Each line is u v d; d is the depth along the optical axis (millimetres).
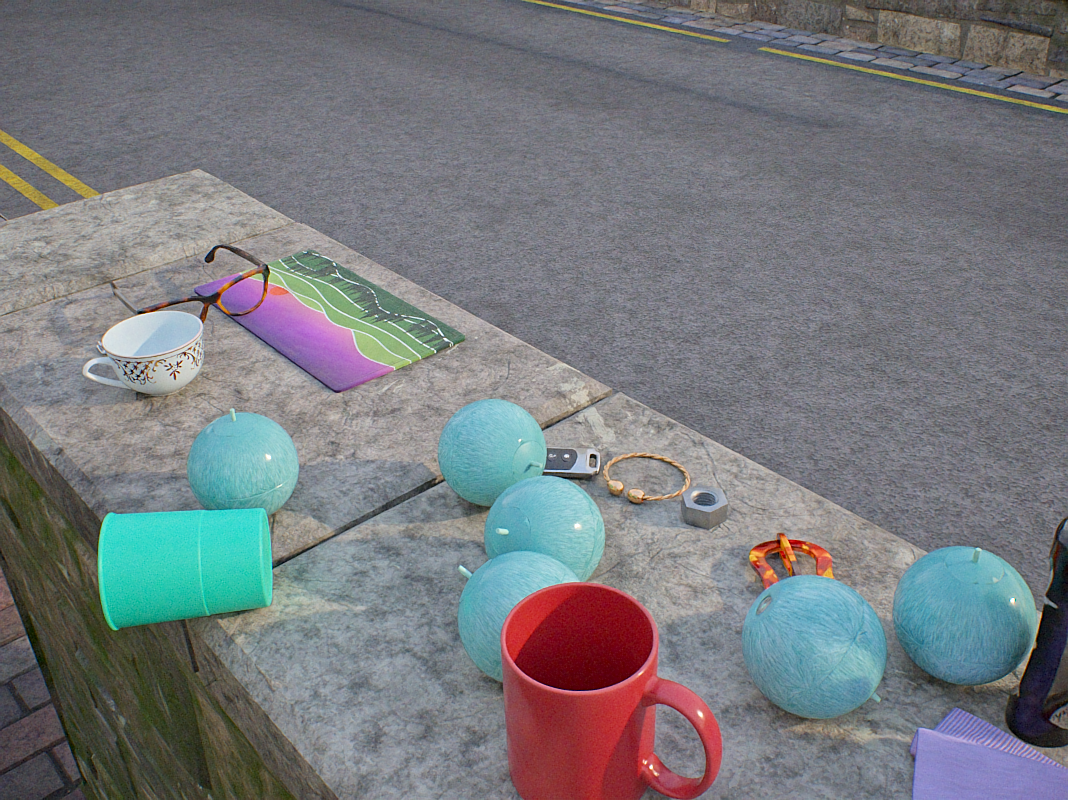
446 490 825
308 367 987
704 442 870
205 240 1264
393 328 1047
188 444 891
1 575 2224
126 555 665
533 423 782
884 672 652
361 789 592
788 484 819
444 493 822
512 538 678
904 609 627
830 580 610
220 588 677
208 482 758
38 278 1184
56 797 1748
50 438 906
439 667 664
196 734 939
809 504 797
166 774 1099
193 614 687
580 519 684
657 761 570
